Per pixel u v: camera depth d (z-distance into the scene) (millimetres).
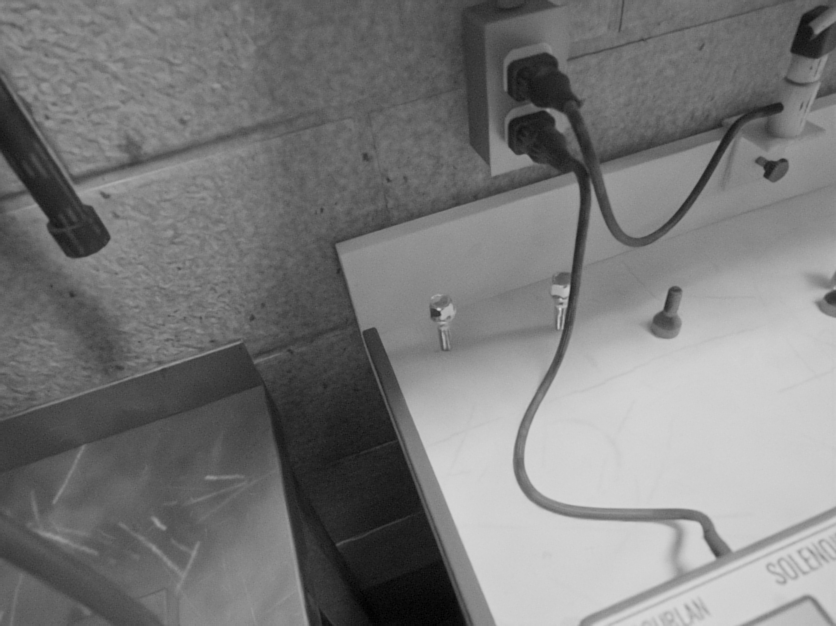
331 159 412
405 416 434
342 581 728
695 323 481
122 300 433
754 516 363
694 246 549
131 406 483
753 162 518
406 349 501
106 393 465
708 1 426
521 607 342
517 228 486
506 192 477
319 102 382
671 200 526
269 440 475
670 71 457
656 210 529
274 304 484
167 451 480
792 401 418
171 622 367
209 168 386
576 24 404
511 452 417
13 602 403
